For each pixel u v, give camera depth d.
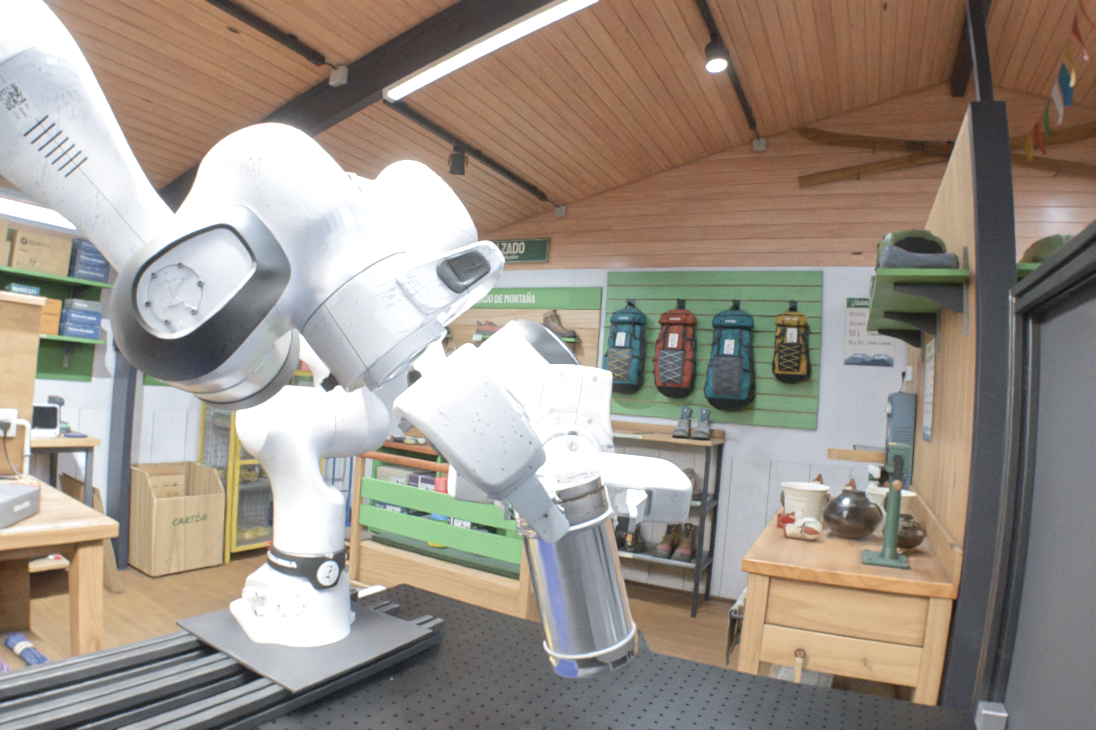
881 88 3.495
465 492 0.499
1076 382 0.623
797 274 3.819
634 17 2.650
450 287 0.375
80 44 2.107
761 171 4.004
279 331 0.383
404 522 2.910
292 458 0.859
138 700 0.648
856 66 3.229
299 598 0.867
